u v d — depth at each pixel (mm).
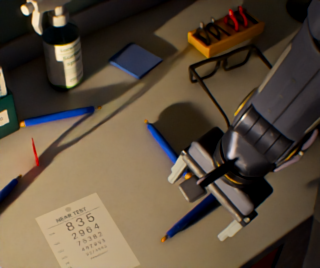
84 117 1015
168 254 851
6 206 921
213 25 1074
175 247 856
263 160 657
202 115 999
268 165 658
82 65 1092
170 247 857
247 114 614
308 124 544
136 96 1036
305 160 929
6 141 998
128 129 993
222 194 744
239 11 1093
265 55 1079
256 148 636
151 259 848
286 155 613
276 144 609
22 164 966
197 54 1090
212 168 730
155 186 921
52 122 1014
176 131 983
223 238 818
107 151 969
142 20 1159
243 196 714
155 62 1075
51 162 964
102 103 1031
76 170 951
